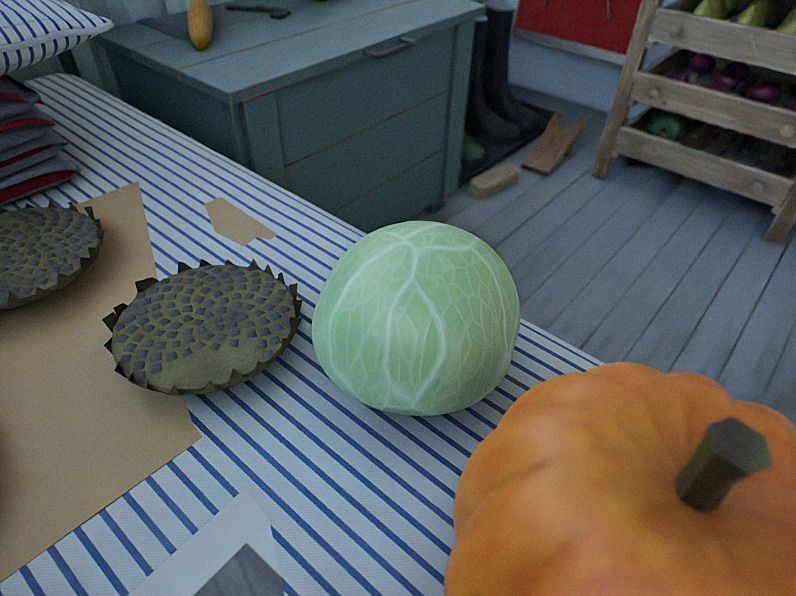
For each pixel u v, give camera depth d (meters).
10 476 0.365
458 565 0.236
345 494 0.362
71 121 0.766
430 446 0.390
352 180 1.136
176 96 0.923
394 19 1.083
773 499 0.209
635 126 1.612
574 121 1.965
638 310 1.224
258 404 0.414
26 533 0.337
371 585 0.320
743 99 1.308
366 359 0.337
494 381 0.367
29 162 0.605
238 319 0.440
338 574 0.324
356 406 0.415
